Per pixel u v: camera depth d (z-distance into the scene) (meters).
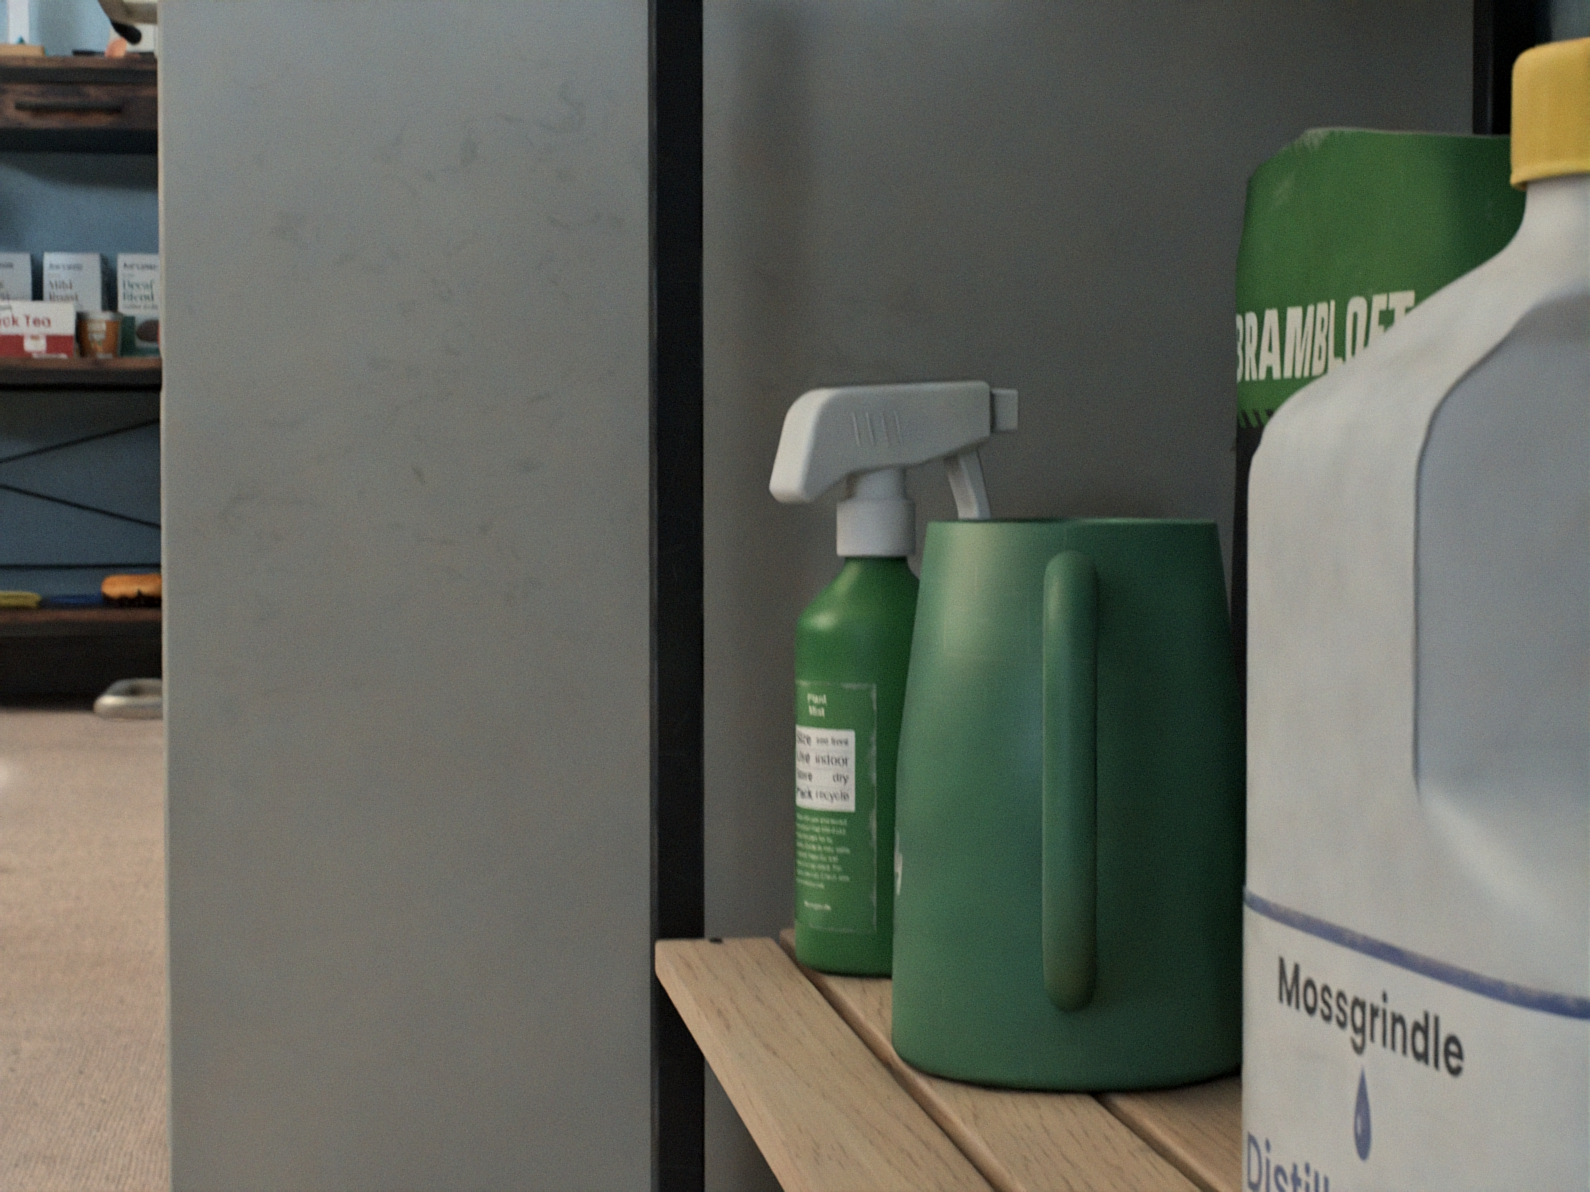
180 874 1.217
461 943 1.235
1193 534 0.886
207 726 1.217
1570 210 0.491
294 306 1.216
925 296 1.254
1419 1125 0.475
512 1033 1.239
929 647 0.897
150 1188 1.341
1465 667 0.478
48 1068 1.611
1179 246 1.270
